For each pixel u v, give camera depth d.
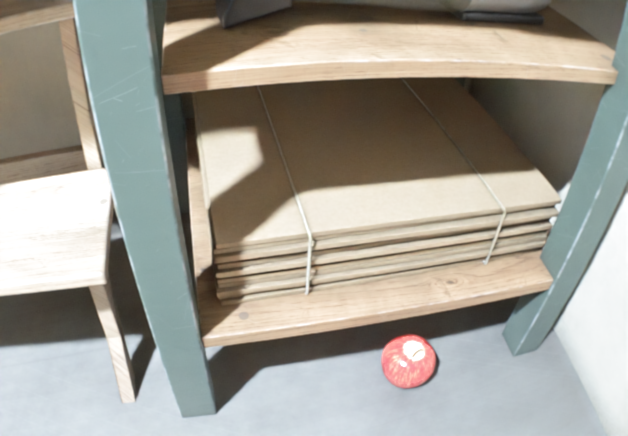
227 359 0.752
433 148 0.671
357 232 0.567
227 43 0.422
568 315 0.739
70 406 0.681
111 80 0.335
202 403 0.656
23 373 0.715
